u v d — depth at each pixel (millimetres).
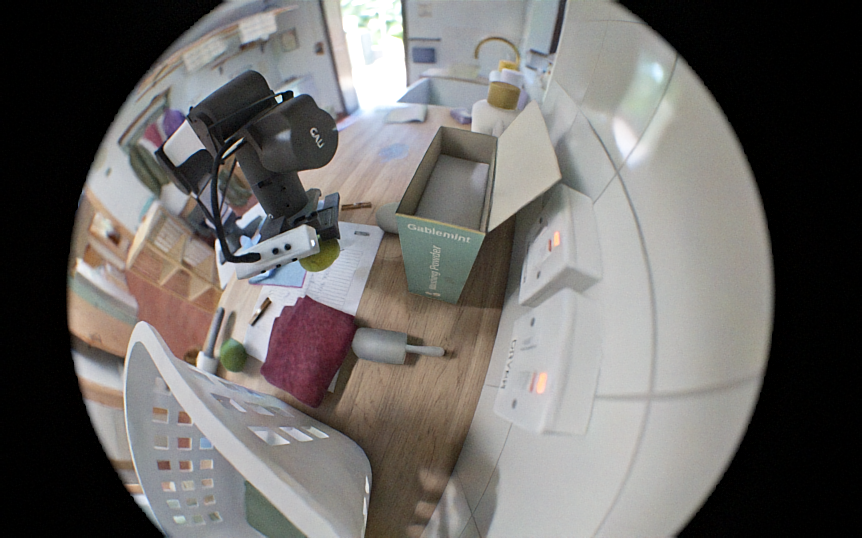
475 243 203
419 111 615
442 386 333
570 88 161
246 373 335
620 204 98
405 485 270
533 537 58
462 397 326
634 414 54
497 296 385
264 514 193
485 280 396
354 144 570
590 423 81
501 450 170
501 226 440
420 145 553
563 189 138
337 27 1002
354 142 575
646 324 66
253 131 110
